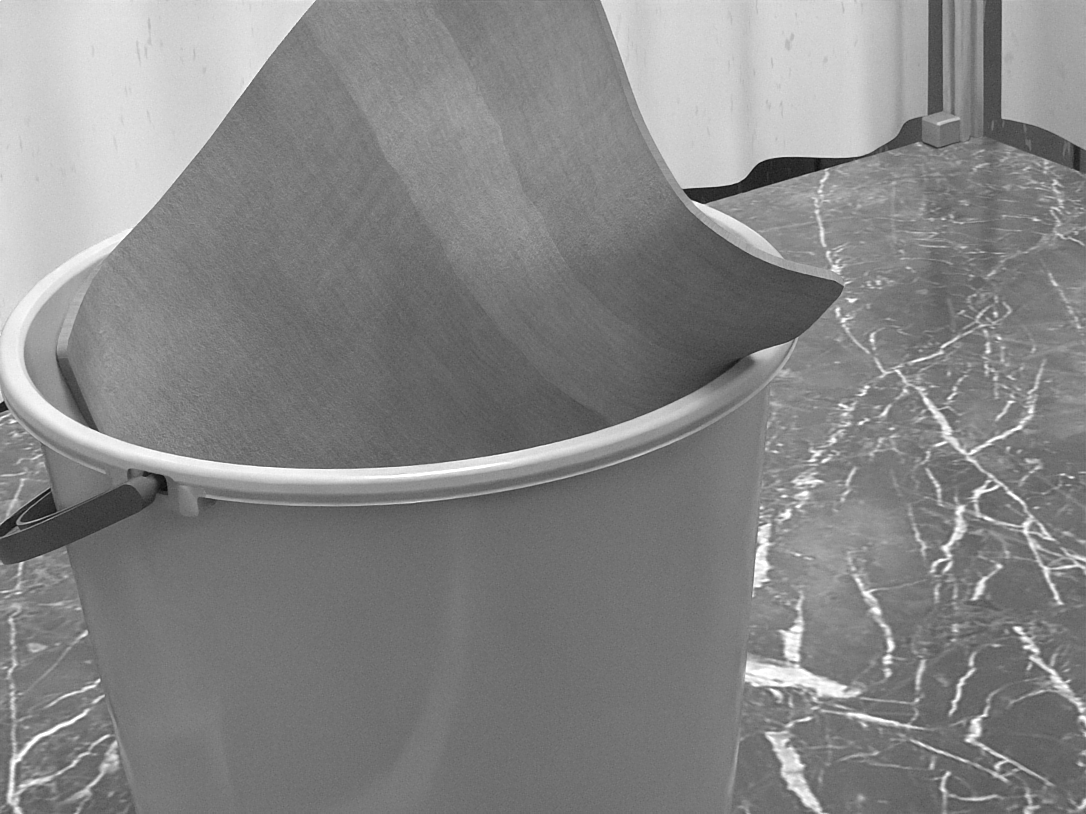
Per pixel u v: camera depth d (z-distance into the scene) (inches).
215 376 39.96
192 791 36.95
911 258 64.21
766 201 68.10
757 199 68.26
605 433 33.68
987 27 76.81
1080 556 50.42
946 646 47.70
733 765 39.63
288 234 38.78
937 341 59.74
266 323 39.47
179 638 35.44
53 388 38.85
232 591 34.50
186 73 59.54
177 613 35.21
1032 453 54.47
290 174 38.41
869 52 70.06
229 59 59.45
